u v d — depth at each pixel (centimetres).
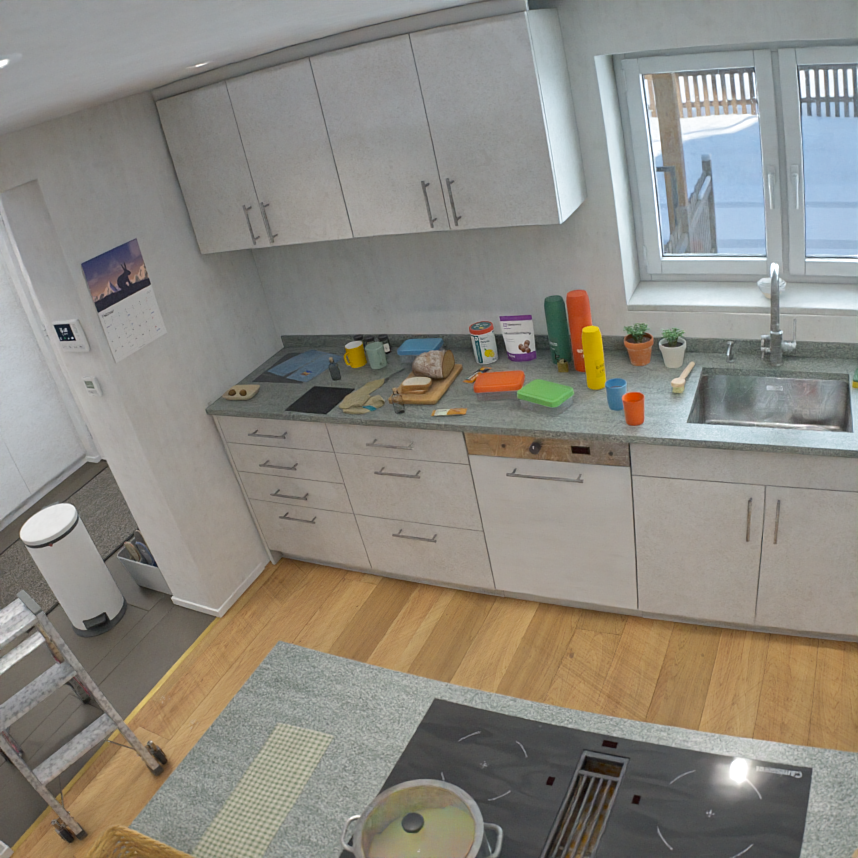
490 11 205.7
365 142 246.8
